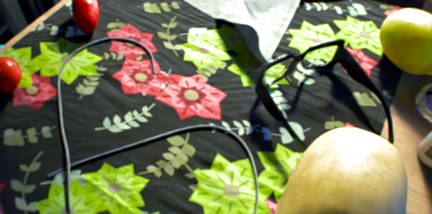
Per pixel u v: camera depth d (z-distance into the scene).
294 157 0.396
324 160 0.228
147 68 0.459
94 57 0.464
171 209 0.356
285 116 0.428
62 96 0.427
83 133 0.399
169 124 0.412
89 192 0.361
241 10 0.500
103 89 0.436
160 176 0.375
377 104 0.446
